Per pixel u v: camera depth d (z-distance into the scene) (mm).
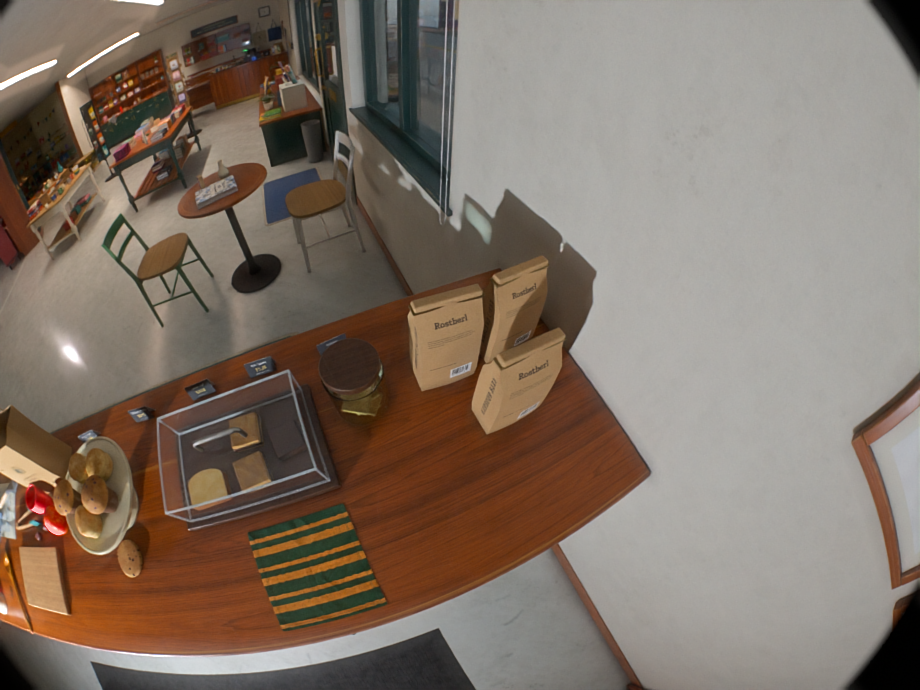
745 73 204
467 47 670
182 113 3187
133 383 1651
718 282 379
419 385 733
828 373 228
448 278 1395
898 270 105
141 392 1615
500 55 590
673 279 458
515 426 686
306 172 3150
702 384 452
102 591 340
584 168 547
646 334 550
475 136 827
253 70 5222
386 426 680
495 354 746
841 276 190
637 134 411
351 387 560
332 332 817
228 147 3858
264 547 509
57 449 475
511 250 889
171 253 1727
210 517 511
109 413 627
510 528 560
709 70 248
